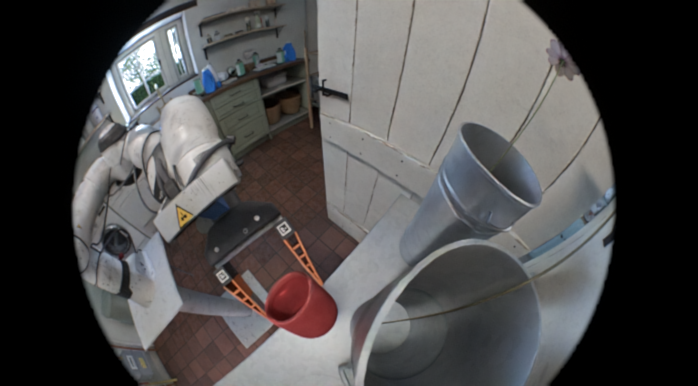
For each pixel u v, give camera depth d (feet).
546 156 0.675
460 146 0.580
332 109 2.078
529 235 1.108
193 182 0.339
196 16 1.797
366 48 1.193
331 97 1.938
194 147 0.474
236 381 0.731
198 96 3.683
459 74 0.874
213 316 3.100
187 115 0.467
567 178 0.560
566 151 0.489
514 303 0.298
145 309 0.798
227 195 0.577
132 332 1.385
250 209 0.596
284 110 7.547
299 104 7.108
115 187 1.947
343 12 0.969
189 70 3.605
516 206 0.433
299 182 5.541
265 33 4.448
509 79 0.606
